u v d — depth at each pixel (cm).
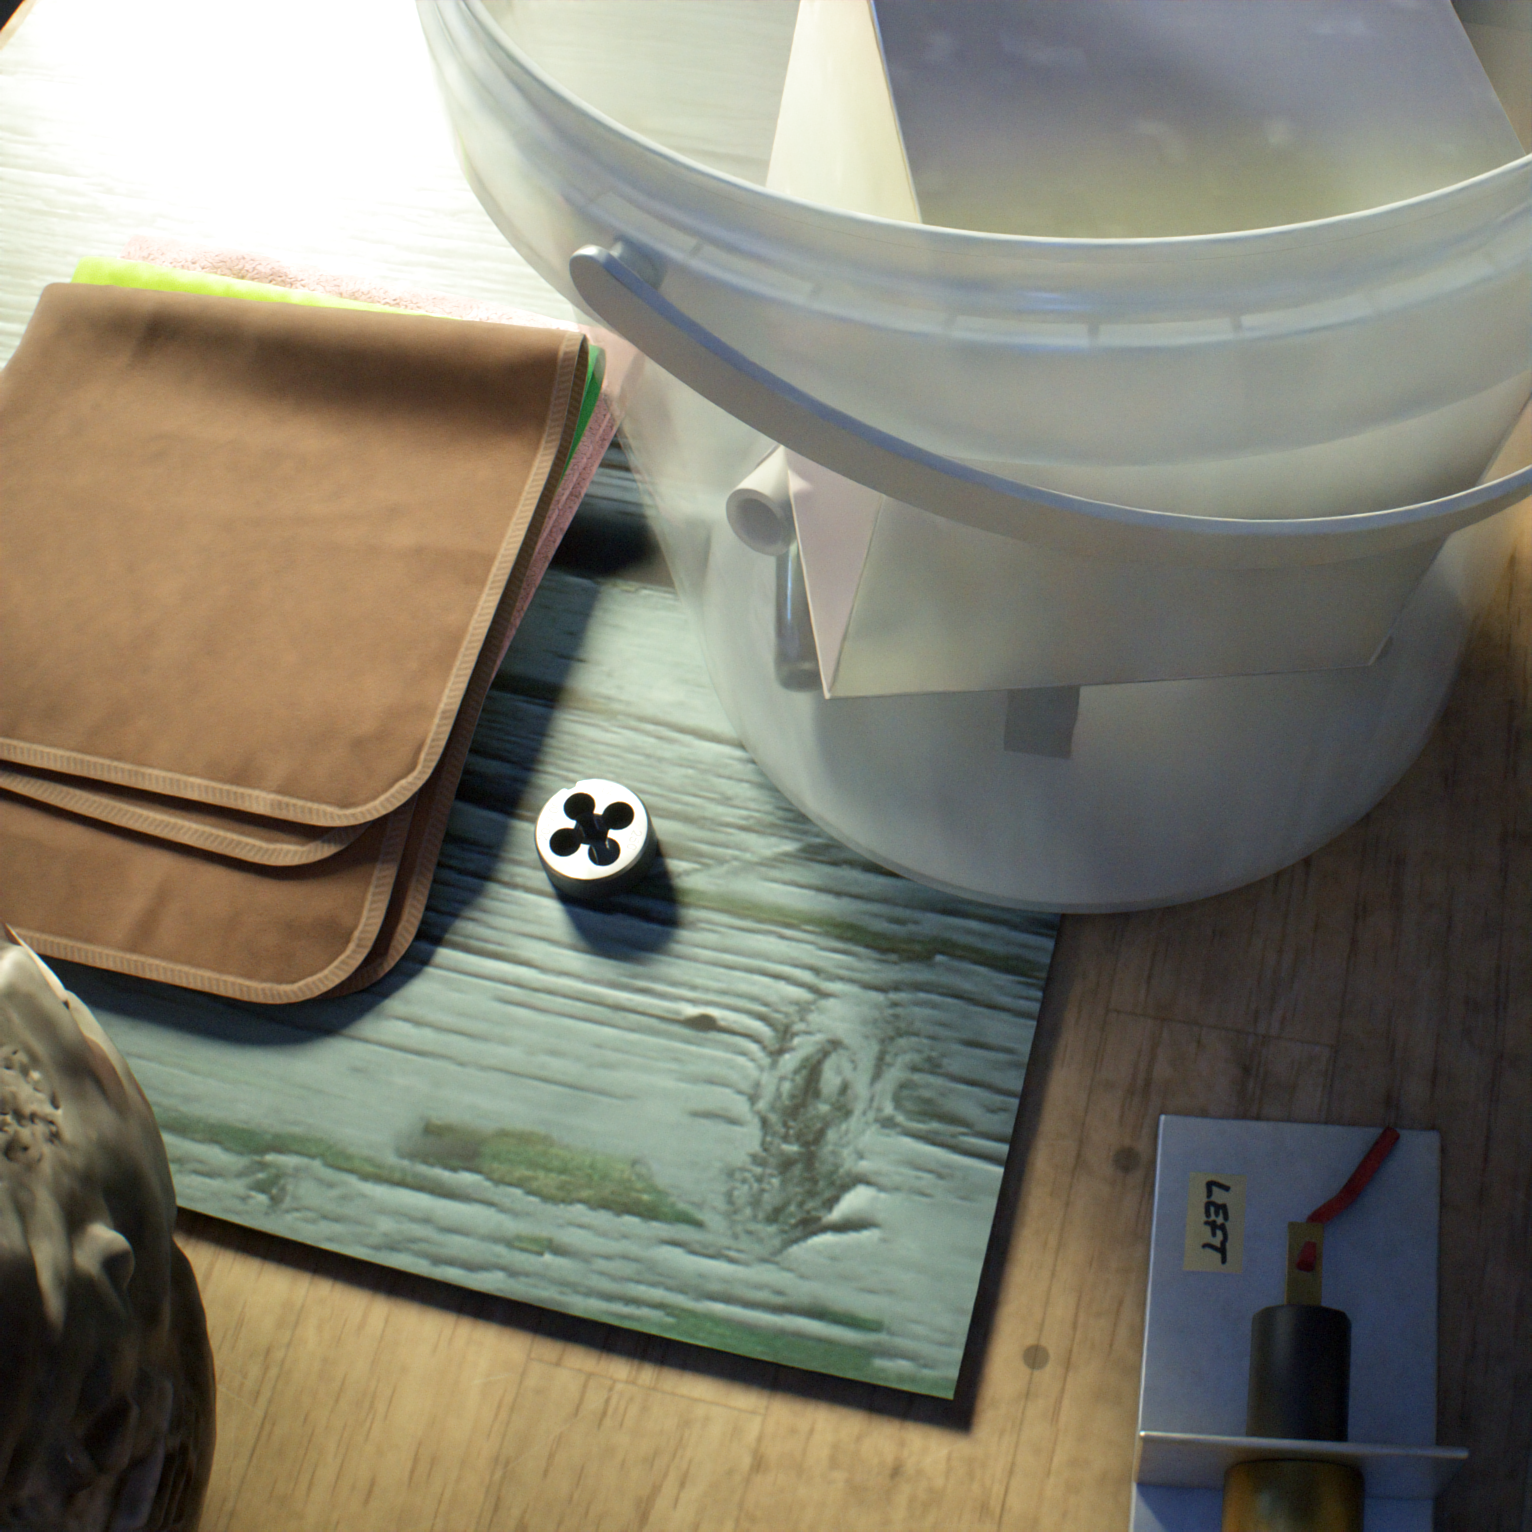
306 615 41.0
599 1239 34.8
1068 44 32.9
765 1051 37.1
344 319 44.6
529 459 43.6
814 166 36.4
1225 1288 34.6
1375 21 35.2
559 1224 34.9
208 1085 36.2
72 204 50.5
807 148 37.0
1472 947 38.9
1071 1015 38.0
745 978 38.0
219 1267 34.3
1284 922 39.3
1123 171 31.3
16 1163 24.9
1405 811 40.8
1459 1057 37.5
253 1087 36.2
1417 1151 36.2
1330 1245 35.1
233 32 54.6
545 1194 35.3
